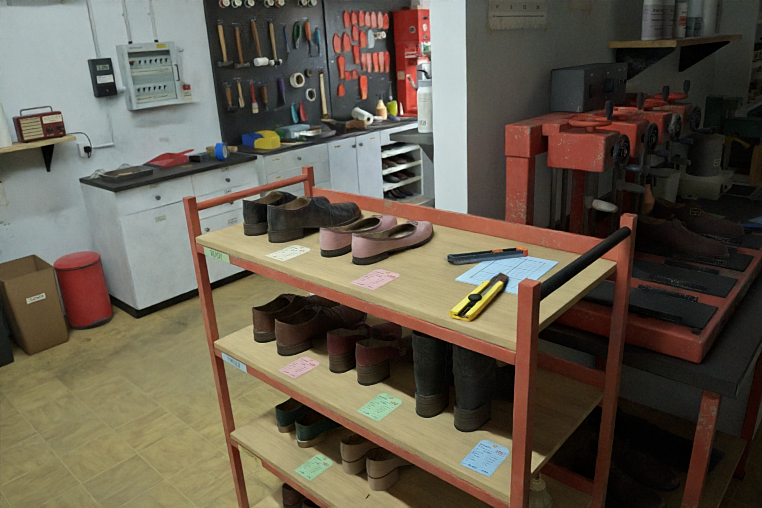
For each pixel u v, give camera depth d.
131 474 2.254
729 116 2.655
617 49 1.935
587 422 2.056
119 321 3.576
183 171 3.560
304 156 4.306
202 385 2.841
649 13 1.804
